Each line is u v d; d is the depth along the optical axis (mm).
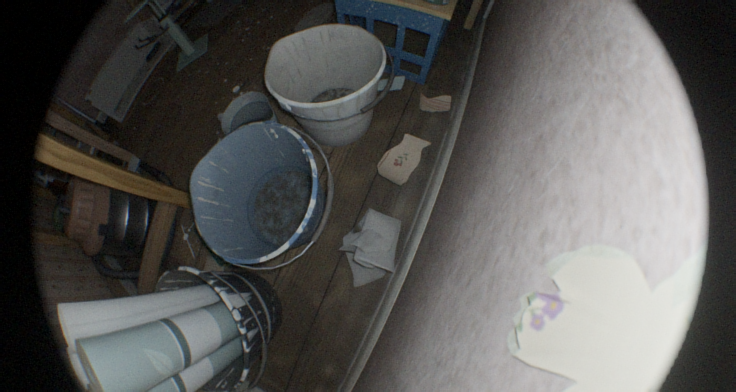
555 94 136
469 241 239
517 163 186
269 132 421
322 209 515
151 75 742
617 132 65
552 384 59
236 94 688
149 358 147
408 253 527
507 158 212
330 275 596
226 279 410
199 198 389
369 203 623
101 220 326
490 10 570
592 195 82
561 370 59
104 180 250
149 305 240
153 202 568
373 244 515
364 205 622
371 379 353
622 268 51
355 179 633
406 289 440
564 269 87
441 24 422
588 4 64
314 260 602
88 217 290
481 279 178
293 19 749
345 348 565
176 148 662
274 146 480
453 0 395
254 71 703
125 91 726
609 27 51
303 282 593
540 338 83
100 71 479
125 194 435
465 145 422
